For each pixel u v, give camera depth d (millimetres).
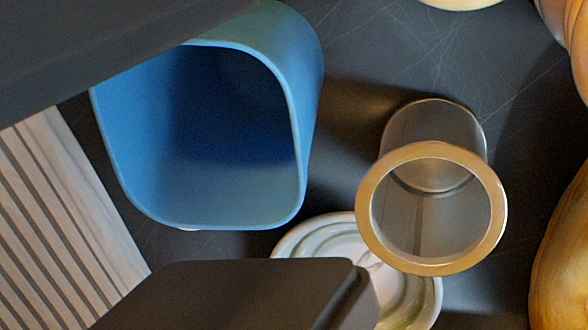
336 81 279
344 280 64
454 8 150
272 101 282
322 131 294
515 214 321
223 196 229
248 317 63
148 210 212
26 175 304
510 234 328
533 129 291
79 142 301
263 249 338
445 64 273
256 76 275
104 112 192
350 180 310
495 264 341
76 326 369
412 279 337
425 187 311
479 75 275
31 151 296
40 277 347
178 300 69
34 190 309
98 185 314
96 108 189
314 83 236
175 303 69
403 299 347
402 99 283
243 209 222
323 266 68
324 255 330
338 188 313
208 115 257
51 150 295
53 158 298
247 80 277
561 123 289
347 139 296
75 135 298
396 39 266
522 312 363
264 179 237
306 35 241
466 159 229
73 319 366
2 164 301
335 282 64
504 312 363
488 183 235
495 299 357
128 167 207
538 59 270
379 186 277
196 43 176
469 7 150
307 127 216
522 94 280
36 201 313
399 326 354
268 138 263
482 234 254
